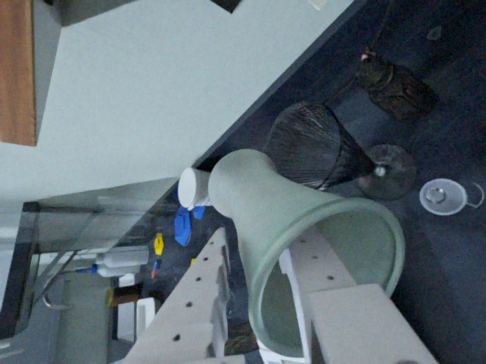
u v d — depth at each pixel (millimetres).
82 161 485
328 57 326
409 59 286
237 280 494
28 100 149
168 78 336
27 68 130
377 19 286
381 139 300
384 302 52
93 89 330
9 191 543
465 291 224
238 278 493
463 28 248
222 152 511
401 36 296
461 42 248
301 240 91
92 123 391
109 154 479
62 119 371
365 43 315
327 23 301
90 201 671
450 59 254
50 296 1297
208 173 544
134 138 446
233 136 462
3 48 119
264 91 388
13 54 122
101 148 456
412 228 263
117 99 354
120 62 301
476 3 242
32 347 1179
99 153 470
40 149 427
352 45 315
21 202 603
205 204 539
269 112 413
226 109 417
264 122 438
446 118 251
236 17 275
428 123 263
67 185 565
